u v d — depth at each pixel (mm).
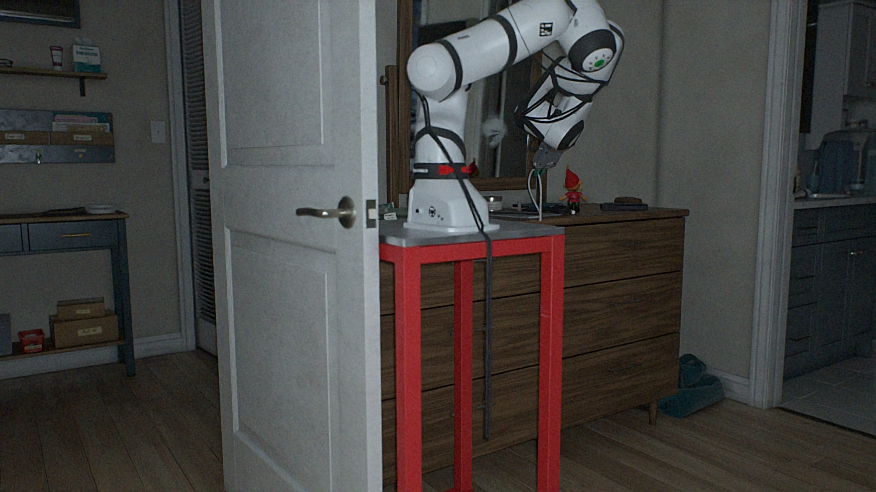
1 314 3108
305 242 1476
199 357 3540
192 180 3560
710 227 2931
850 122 3930
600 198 2940
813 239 2977
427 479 2172
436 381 1915
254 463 1849
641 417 2695
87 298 3262
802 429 2570
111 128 3332
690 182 2998
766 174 2688
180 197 3554
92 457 2342
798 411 2755
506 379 2069
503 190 2620
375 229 1283
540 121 1700
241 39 1684
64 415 2731
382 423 1825
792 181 2684
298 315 1541
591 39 1371
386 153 2242
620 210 2431
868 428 2578
